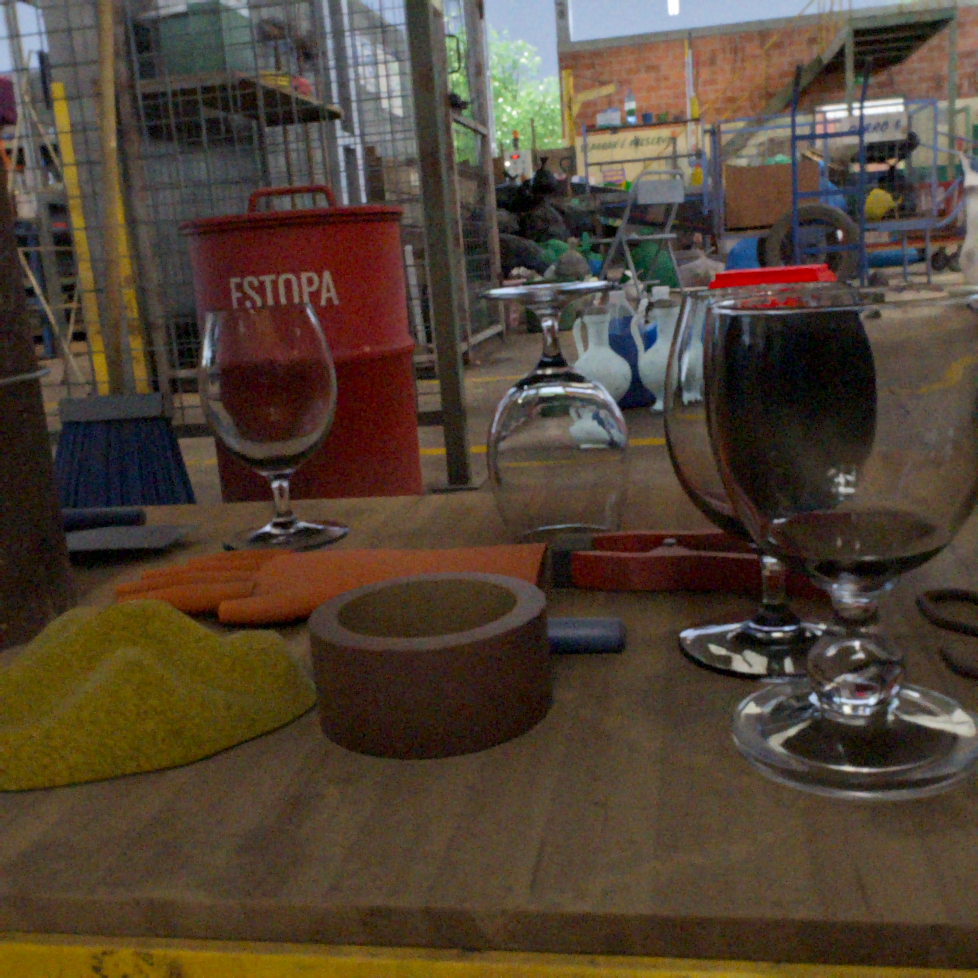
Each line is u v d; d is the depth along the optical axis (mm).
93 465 1888
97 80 3908
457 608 496
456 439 2065
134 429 1878
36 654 471
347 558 630
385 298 1744
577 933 318
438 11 4056
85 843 376
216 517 865
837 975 303
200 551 762
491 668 419
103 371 4149
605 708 452
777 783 379
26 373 598
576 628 510
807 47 19821
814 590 564
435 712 414
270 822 380
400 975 325
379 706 417
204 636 481
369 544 745
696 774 390
